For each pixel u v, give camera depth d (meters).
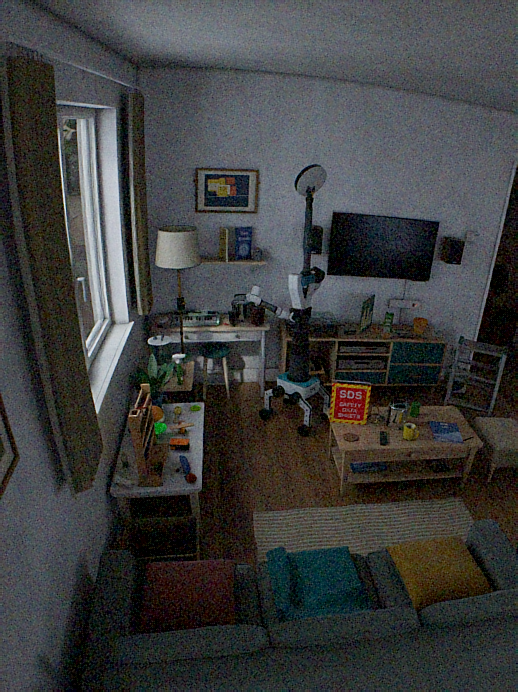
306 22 1.603
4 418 1.318
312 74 3.203
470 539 2.656
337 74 3.089
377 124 3.639
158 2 1.309
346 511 3.440
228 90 3.192
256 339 4.210
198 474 2.849
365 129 3.643
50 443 1.770
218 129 3.355
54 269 1.457
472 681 1.913
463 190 4.165
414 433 3.481
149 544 2.797
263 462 3.773
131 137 2.693
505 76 2.218
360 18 1.480
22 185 1.190
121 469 2.782
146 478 2.673
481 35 1.487
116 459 2.923
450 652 1.747
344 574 2.395
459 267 4.629
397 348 4.533
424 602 2.241
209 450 3.801
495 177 4.151
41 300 1.418
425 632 1.794
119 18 1.497
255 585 2.316
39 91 1.136
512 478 4.052
